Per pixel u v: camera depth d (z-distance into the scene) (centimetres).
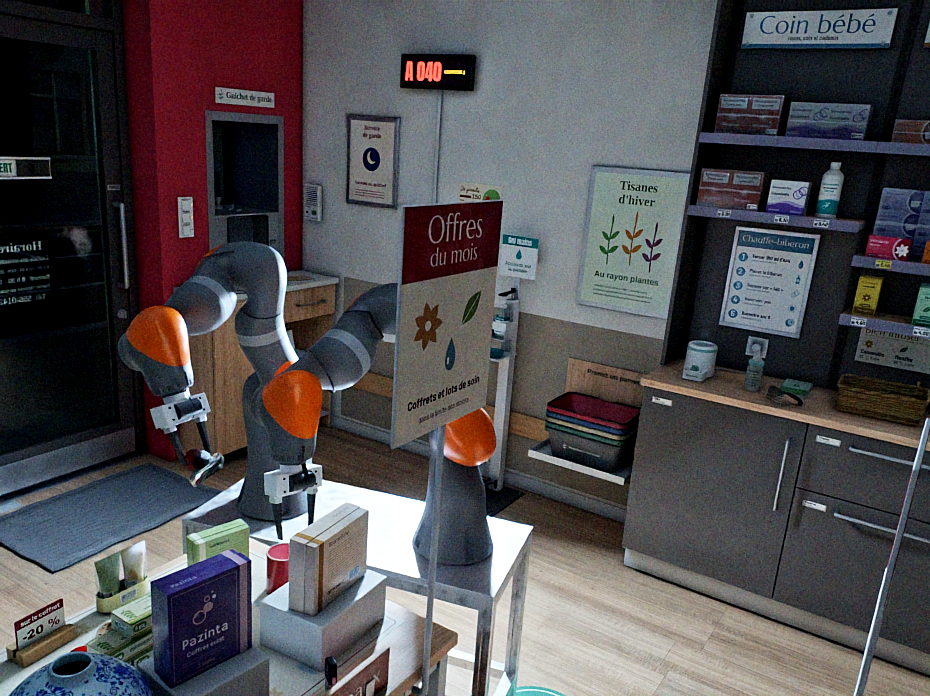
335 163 444.8
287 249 462.3
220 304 197.4
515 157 382.8
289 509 239.7
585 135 361.3
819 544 297.7
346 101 431.4
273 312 219.0
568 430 362.0
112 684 115.0
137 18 364.9
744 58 316.1
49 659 153.1
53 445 387.9
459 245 133.3
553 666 282.5
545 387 400.4
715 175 312.6
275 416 170.6
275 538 227.4
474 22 380.0
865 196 303.2
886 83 292.1
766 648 302.0
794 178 315.3
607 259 366.3
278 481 172.0
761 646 303.0
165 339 181.1
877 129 296.6
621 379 376.1
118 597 168.3
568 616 312.3
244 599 131.3
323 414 479.9
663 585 339.3
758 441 301.8
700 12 324.3
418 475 428.1
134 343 180.9
